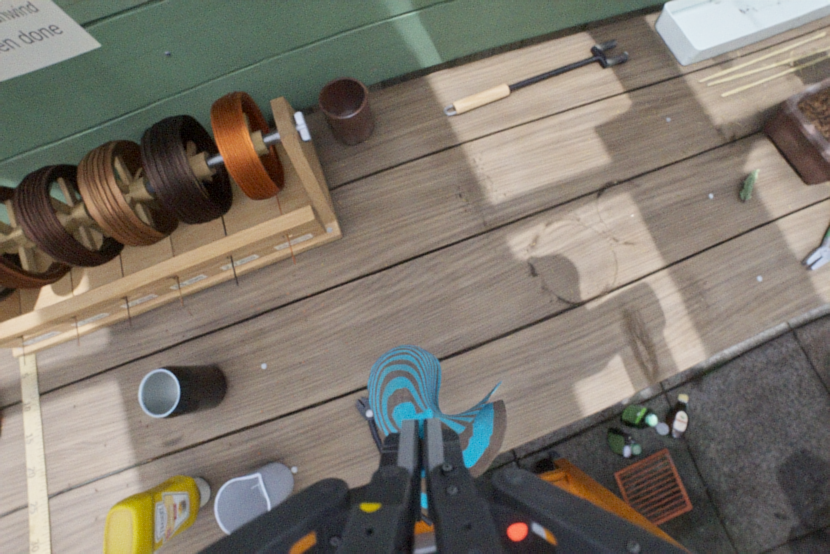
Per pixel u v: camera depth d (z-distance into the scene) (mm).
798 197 601
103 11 386
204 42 467
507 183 621
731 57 675
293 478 522
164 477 525
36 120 471
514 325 566
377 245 602
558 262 587
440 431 142
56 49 401
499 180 623
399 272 591
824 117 569
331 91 594
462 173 628
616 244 591
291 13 477
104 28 402
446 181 625
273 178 542
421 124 652
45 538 507
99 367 567
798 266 572
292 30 503
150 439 538
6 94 428
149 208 543
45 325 509
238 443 535
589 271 582
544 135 641
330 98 604
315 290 588
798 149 587
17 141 489
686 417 1260
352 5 500
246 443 535
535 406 537
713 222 595
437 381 395
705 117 644
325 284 590
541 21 652
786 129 590
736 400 1311
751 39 658
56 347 577
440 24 587
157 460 531
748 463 1257
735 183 611
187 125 489
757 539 1199
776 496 1229
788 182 608
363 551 77
